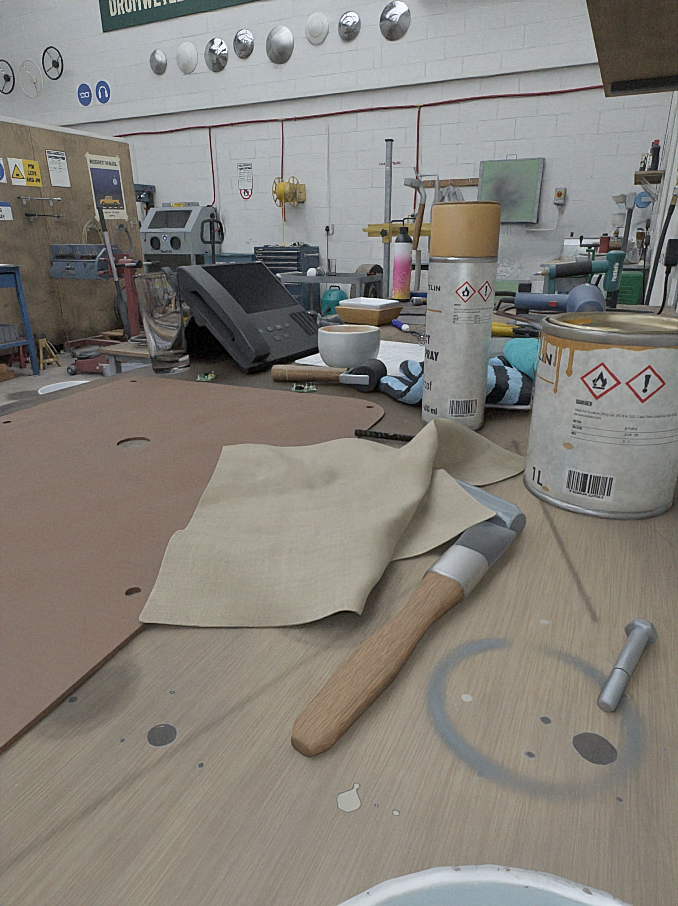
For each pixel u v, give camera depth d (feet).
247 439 1.859
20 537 1.264
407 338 3.701
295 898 0.584
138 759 0.740
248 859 0.620
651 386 1.230
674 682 0.860
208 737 0.771
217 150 24.406
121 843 0.637
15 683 0.851
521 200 19.794
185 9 22.939
